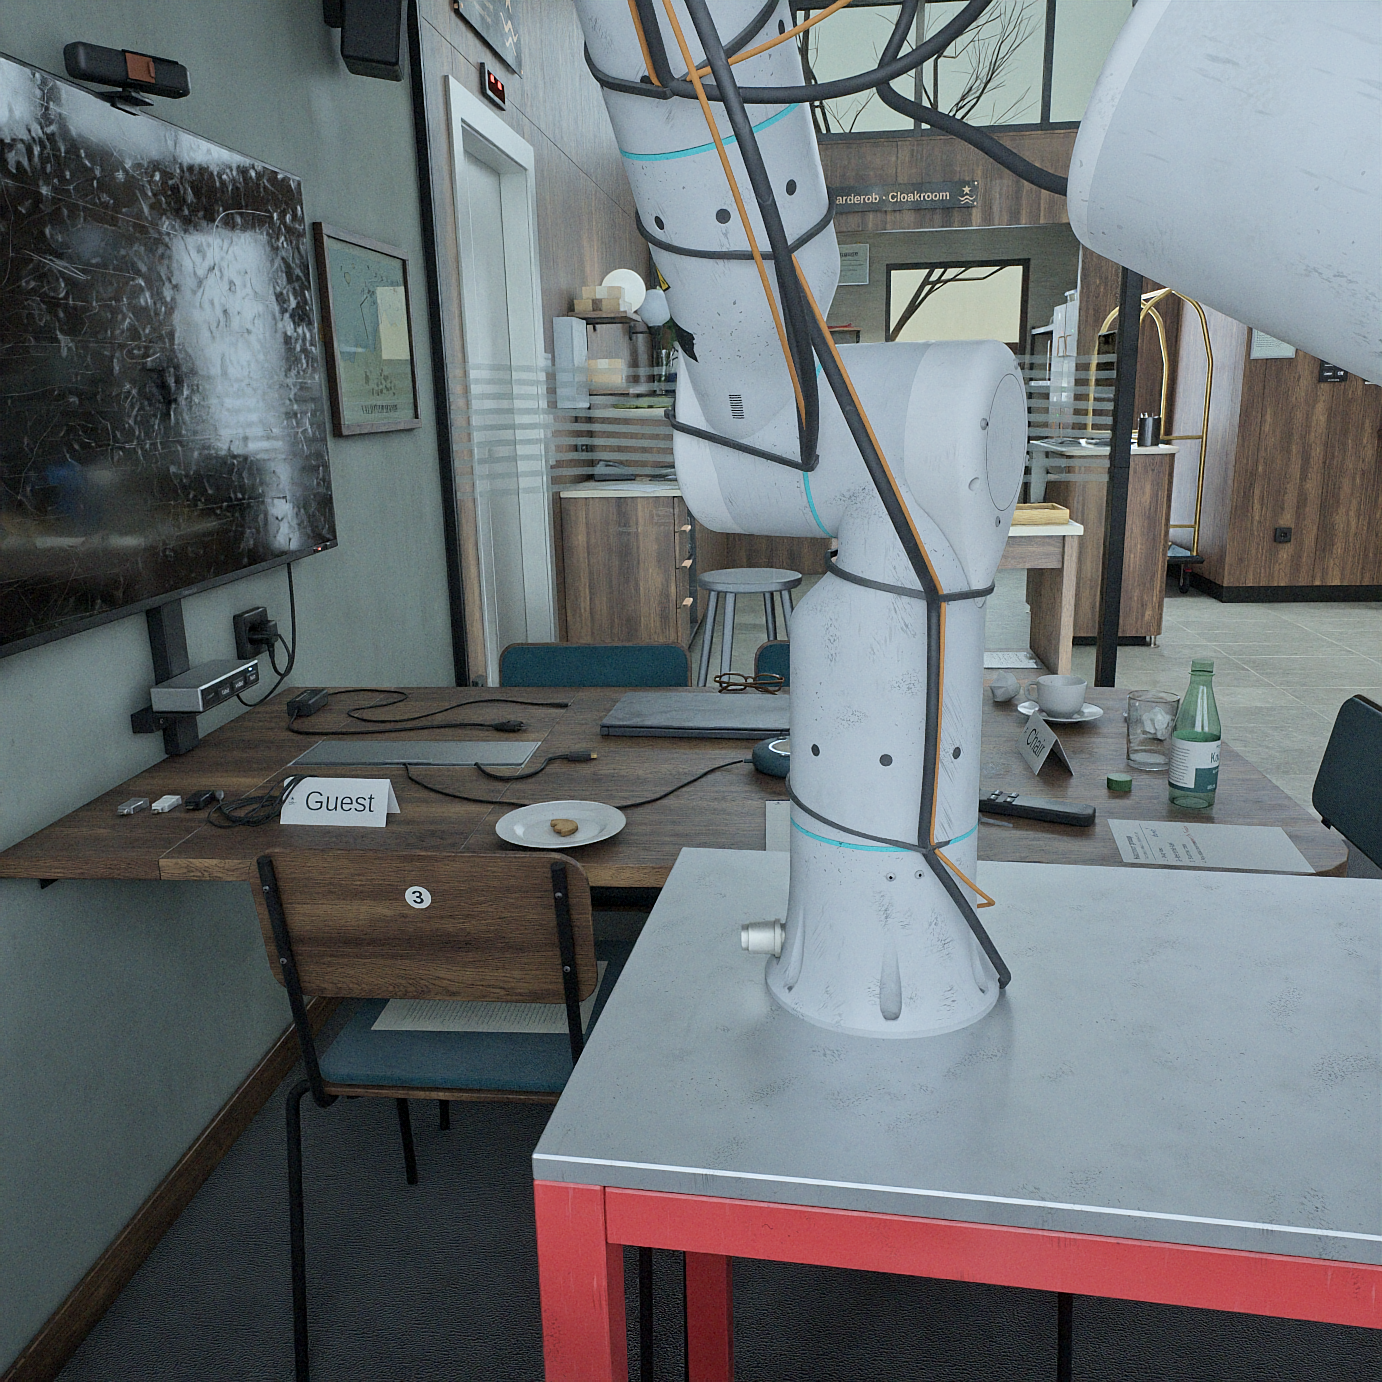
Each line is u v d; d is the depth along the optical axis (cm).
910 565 69.3
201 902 206.0
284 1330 172.8
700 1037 75.9
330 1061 156.3
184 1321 175.1
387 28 255.1
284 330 224.2
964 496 67.1
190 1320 175.3
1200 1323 170.3
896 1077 71.0
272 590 232.9
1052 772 176.5
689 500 76.5
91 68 165.0
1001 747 189.1
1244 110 30.9
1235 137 31.2
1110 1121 66.4
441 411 335.7
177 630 192.3
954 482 66.8
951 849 75.2
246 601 222.2
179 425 186.9
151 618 188.5
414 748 195.9
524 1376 163.6
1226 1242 58.8
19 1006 159.1
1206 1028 75.7
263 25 230.3
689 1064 72.9
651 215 64.7
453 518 343.0
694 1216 64.0
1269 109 30.6
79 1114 172.2
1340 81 29.7
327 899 138.3
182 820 165.1
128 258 173.3
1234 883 97.2
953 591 70.7
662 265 66.9
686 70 58.0
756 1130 66.3
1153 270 35.8
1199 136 31.8
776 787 172.7
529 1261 184.9
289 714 217.2
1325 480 685.4
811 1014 77.2
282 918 138.8
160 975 193.2
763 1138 65.6
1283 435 681.6
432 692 232.8
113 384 169.3
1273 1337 167.7
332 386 259.8
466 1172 206.2
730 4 56.7
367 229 283.4
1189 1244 59.6
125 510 172.1
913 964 75.6
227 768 187.9
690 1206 63.9
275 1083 232.1
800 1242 63.3
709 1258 113.2
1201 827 153.6
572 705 220.7
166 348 183.2
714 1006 79.6
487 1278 181.6
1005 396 69.2
